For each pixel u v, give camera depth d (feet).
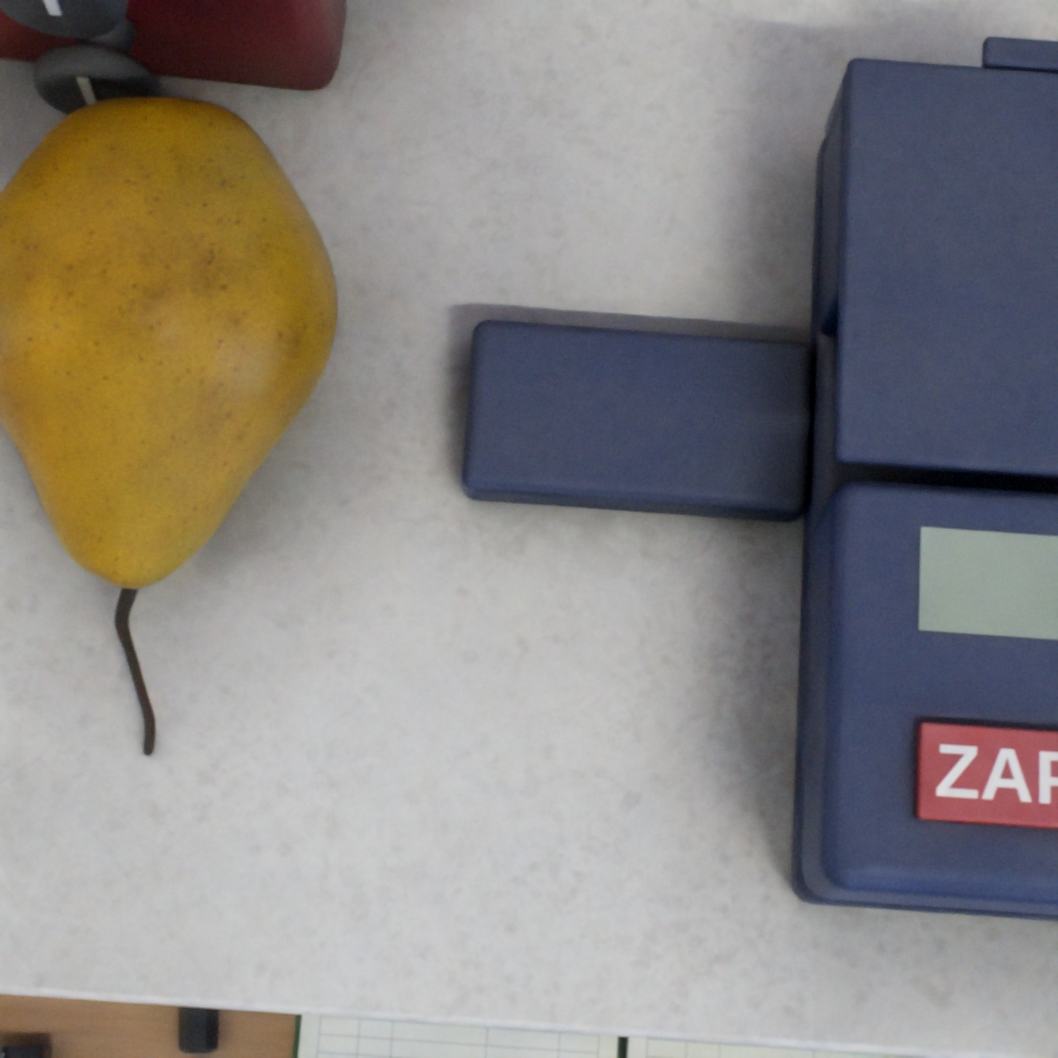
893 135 1.237
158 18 1.282
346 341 1.333
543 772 1.266
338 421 1.319
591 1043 3.169
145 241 1.134
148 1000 1.228
